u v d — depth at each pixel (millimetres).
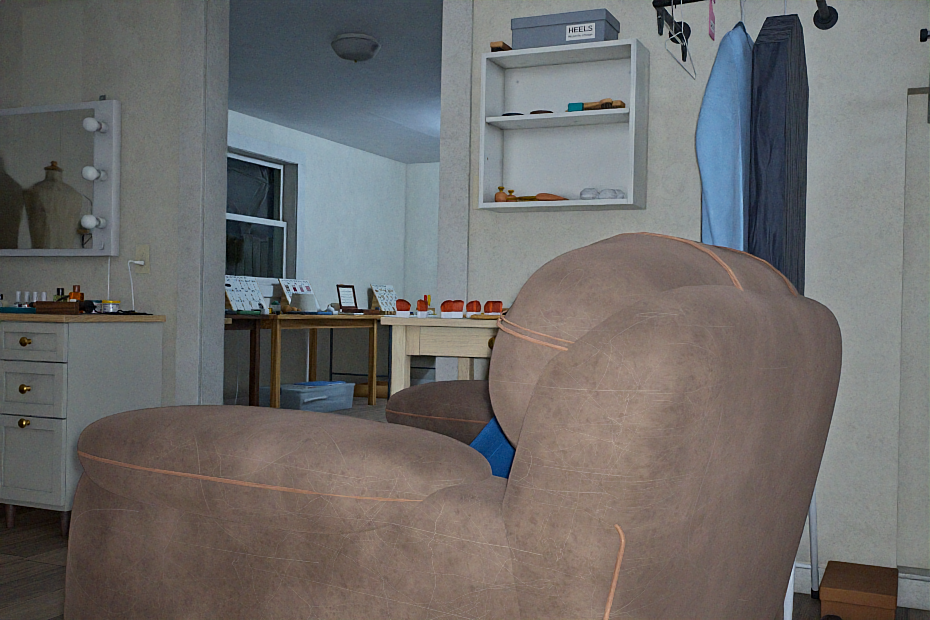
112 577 1412
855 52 2836
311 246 8438
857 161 2833
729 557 1287
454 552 1108
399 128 8015
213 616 1299
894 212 2794
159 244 3887
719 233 2447
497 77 3216
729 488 1210
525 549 1068
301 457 1203
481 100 3132
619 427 1030
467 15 3319
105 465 1394
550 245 3216
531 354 1113
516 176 3259
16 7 4204
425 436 1249
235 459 1248
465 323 2717
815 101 2880
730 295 1192
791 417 1392
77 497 1483
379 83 6419
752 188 2389
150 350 3734
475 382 2043
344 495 1165
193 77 3796
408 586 1135
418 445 1208
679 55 3043
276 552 1242
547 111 3094
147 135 3912
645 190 3066
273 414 1354
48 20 4129
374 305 9297
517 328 1137
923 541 2845
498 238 3292
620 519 1034
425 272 9886
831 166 2862
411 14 4897
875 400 2813
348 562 1182
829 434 2864
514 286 3268
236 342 7529
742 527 1305
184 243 3814
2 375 3475
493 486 1180
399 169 9849
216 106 3846
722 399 1123
